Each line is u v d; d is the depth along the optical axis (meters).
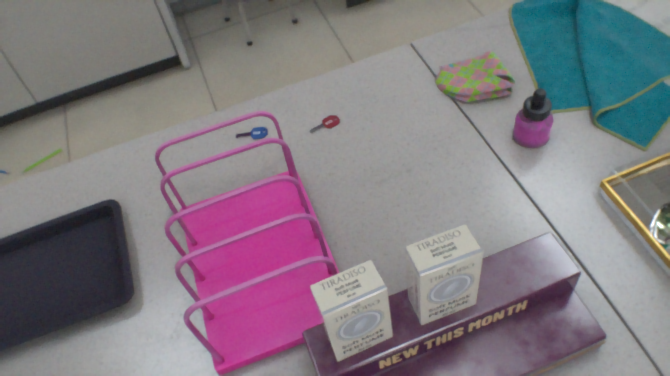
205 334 0.697
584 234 0.711
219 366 0.651
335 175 0.822
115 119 2.356
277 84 2.358
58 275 0.776
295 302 0.687
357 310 0.515
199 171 0.862
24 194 0.882
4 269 0.795
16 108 2.313
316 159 0.846
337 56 2.415
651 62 0.868
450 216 0.753
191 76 2.462
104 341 0.709
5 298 0.765
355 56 2.400
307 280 0.703
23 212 0.859
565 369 0.615
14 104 2.297
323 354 0.588
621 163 0.768
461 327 0.597
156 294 0.740
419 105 0.885
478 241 0.725
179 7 2.719
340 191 0.803
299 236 0.744
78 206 0.851
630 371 0.603
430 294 0.545
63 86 2.320
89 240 0.806
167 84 2.450
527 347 0.605
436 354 0.613
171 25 2.314
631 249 0.690
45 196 0.873
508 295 0.600
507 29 0.966
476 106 0.868
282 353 0.668
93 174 0.888
